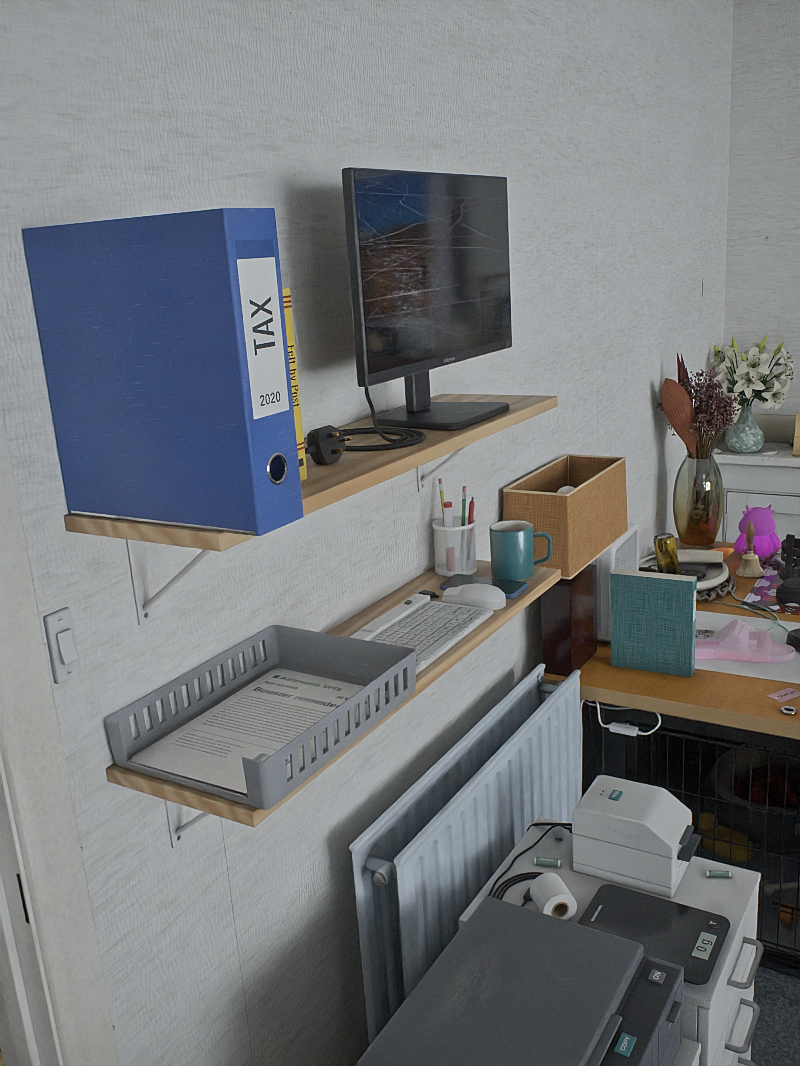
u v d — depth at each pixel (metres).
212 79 1.275
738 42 3.446
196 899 1.400
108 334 1.024
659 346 3.053
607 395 2.686
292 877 1.601
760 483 3.572
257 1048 1.562
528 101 2.089
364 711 1.257
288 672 1.449
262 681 1.424
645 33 2.677
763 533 2.975
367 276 1.347
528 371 2.219
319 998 1.707
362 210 1.322
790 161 3.464
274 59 1.376
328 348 1.551
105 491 1.093
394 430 1.500
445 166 1.813
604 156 2.499
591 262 2.490
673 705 2.136
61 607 1.144
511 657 2.287
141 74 1.172
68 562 1.147
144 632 1.263
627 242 2.709
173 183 1.233
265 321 0.968
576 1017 1.305
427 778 1.807
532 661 2.400
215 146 1.291
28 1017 1.207
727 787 2.893
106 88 1.130
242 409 0.957
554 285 2.301
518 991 1.357
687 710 2.122
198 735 1.274
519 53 2.031
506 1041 1.273
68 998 1.195
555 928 1.476
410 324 1.457
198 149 1.265
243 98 1.329
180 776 1.169
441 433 1.475
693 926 1.567
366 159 1.592
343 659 1.431
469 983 1.377
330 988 1.735
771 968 2.349
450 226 1.533
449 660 1.488
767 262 3.593
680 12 2.922
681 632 2.222
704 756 3.265
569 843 1.834
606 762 2.419
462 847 1.776
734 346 3.608
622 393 2.792
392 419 1.554
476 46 1.871
